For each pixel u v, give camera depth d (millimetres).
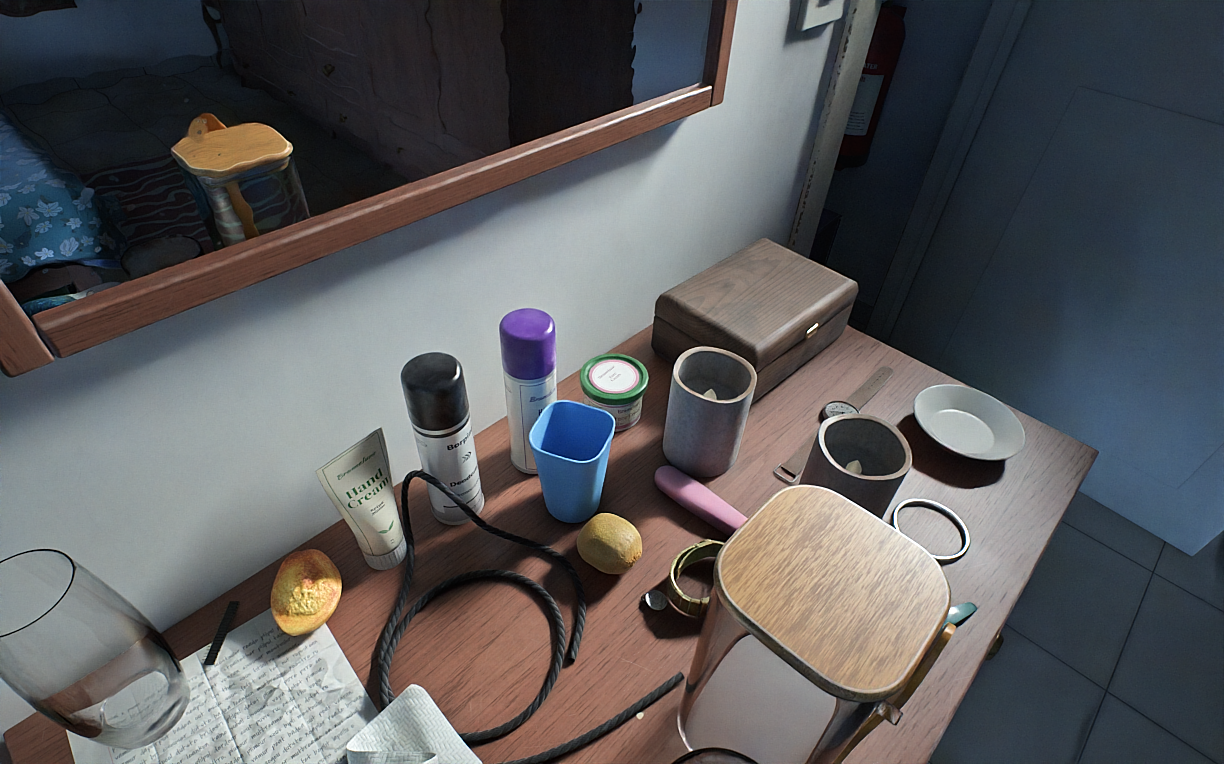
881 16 1665
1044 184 1496
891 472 557
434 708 451
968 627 533
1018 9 1418
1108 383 1581
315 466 539
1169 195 1338
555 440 585
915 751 463
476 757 432
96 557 439
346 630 510
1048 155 1465
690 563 562
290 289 443
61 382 370
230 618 511
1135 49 1282
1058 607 1509
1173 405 1499
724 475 640
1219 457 1480
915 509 619
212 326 417
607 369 670
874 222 2080
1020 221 1568
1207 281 1354
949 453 673
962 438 679
